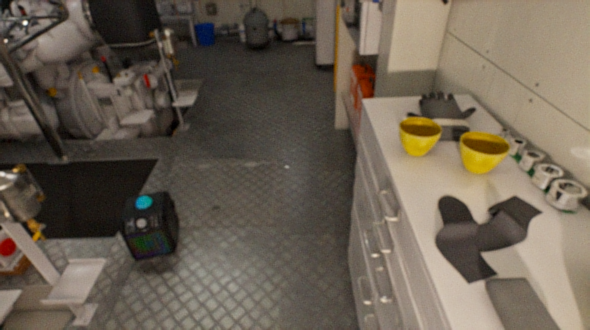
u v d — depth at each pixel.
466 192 0.721
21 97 2.263
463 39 1.154
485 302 0.518
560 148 0.744
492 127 0.930
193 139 2.732
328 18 3.546
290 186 2.189
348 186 2.161
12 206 1.055
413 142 0.792
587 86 0.670
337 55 2.418
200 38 4.795
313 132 2.732
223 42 4.952
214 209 2.092
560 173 0.697
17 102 2.468
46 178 2.391
